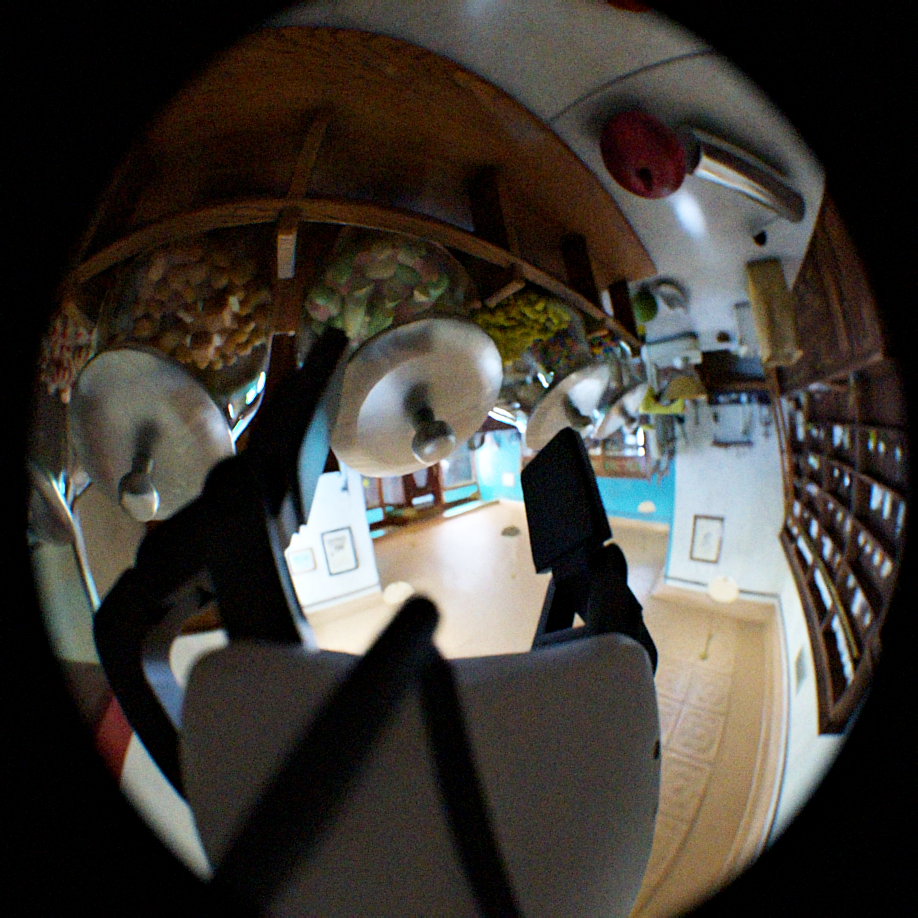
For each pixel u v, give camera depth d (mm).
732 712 1026
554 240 269
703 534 2859
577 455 83
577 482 79
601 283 368
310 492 55
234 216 57
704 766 748
